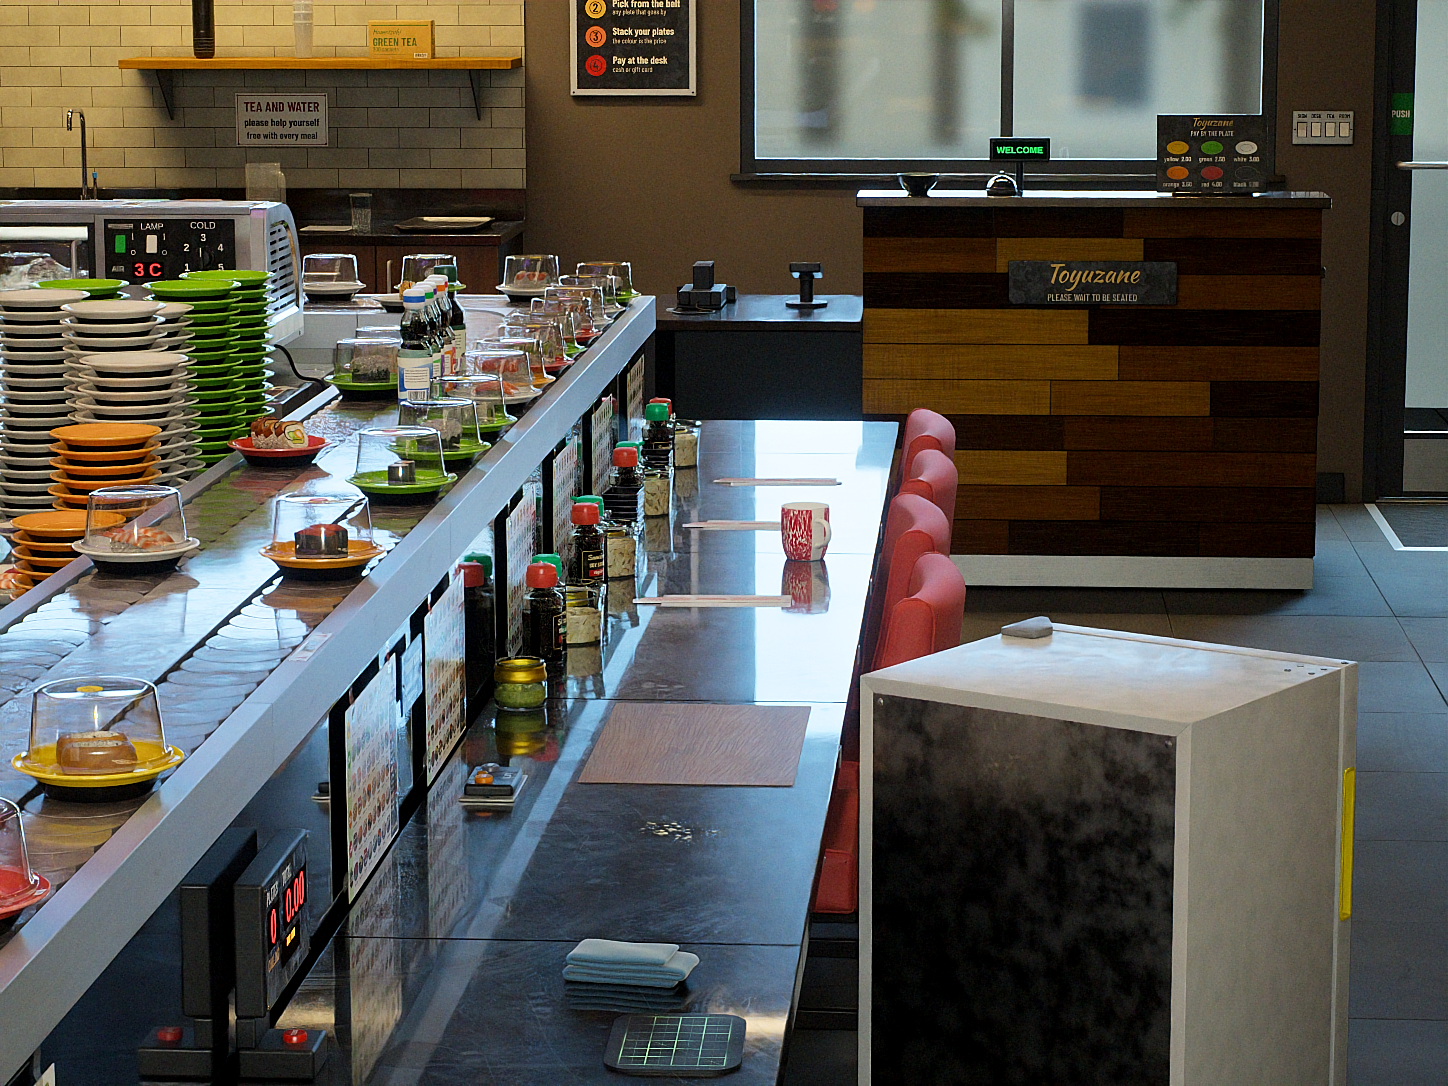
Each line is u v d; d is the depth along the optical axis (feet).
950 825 14.715
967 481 32.235
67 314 17.063
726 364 34.074
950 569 17.847
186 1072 10.432
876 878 14.977
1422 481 37.420
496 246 35.559
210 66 36.616
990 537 32.310
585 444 20.709
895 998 15.005
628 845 13.810
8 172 37.783
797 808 14.392
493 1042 11.342
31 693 11.465
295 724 11.696
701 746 15.485
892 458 24.140
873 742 14.889
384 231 36.012
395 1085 10.918
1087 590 32.362
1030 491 32.212
